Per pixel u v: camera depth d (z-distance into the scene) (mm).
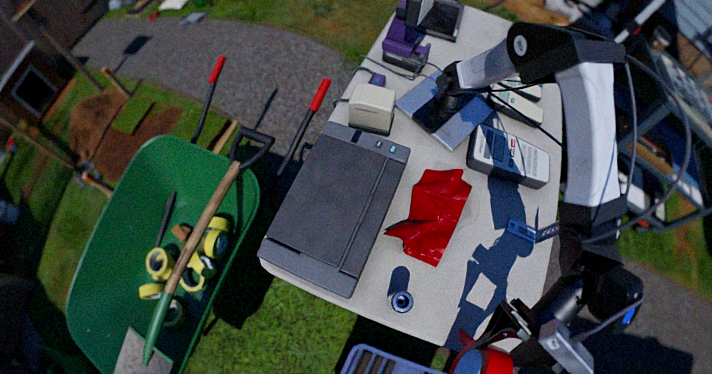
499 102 635
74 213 1430
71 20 2072
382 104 554
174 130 1602
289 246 490
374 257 547
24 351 1031
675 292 1047
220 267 953
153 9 2306
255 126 1573
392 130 648
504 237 548
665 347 932
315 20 1918
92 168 1533
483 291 511
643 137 845
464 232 556
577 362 214
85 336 652
